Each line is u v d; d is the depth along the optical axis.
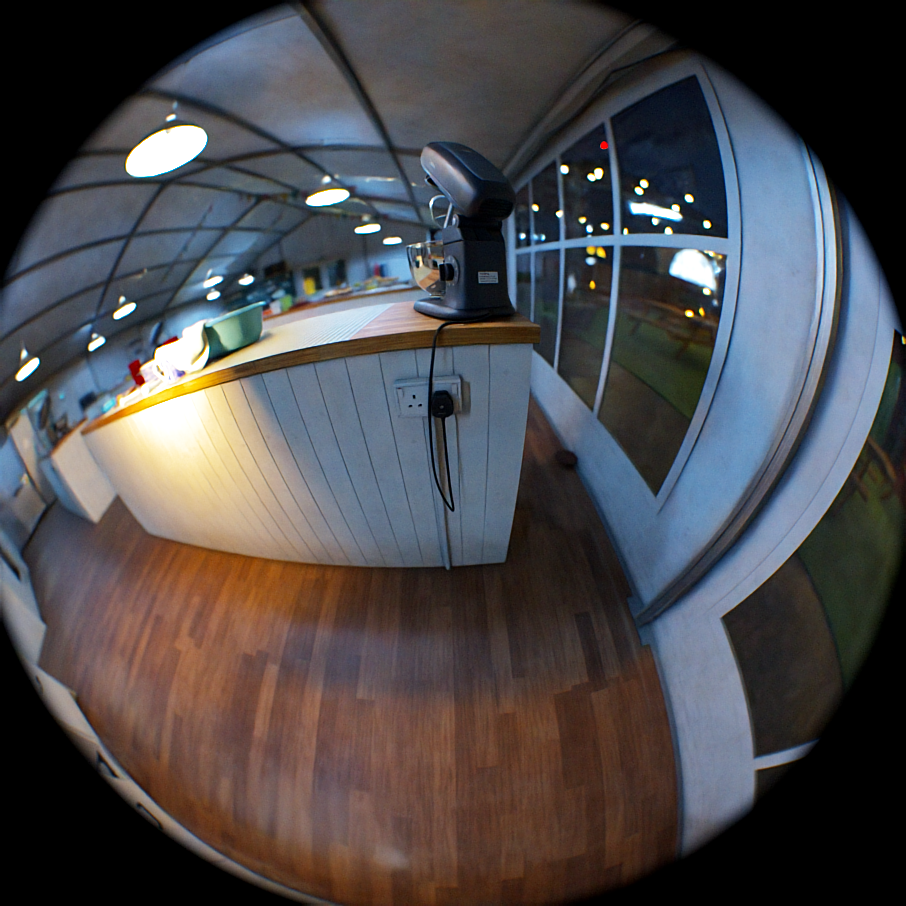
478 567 1.074
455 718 0.597
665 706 0.448
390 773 0.427
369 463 0.754
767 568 0.284
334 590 1.005
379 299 2.176
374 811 0.293
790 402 0.226
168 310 4.791
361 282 4.468
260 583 1.004
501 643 0.805
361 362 0.582
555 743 0.474
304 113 0.825
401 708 0.629
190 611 0.809
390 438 0.705
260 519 0.928
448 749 0.506
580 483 1.406
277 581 1.022
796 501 0.231
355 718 0.587
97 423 0.597
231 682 0.599
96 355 2.543
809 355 0.154
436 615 0.916
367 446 0.720
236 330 0.669
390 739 0.533
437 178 0.432
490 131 1.118
